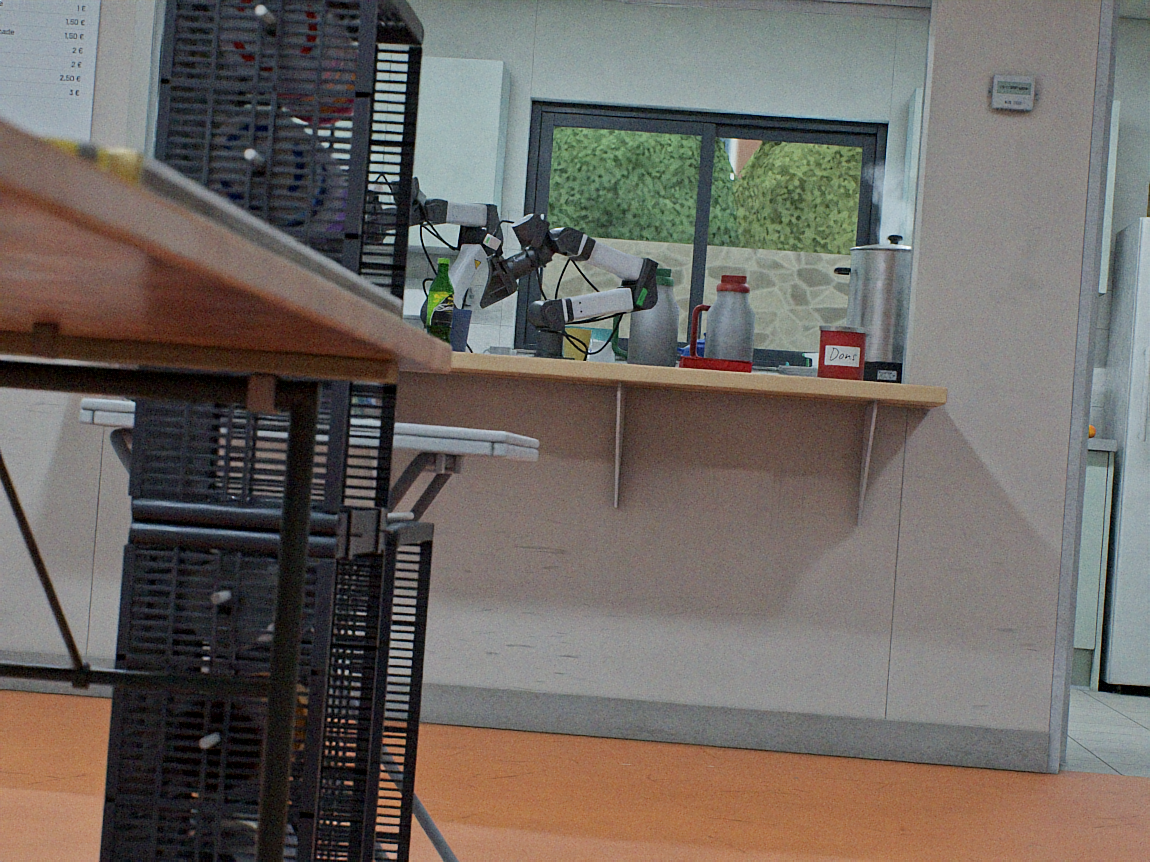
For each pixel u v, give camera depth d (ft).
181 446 8.999
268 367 7.159
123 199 3.531
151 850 8.282
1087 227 20.747
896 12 21.783
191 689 7.235
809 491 20.833
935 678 20.745
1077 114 20.770
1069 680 21.361
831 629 20.800
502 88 31.859
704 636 20.858
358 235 8.283
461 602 20.976
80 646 21.149
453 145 31.810
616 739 20.774
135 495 8.308
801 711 20.801
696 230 33.068
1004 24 20.818
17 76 21.259
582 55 32.874
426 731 20.304
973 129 20.815
